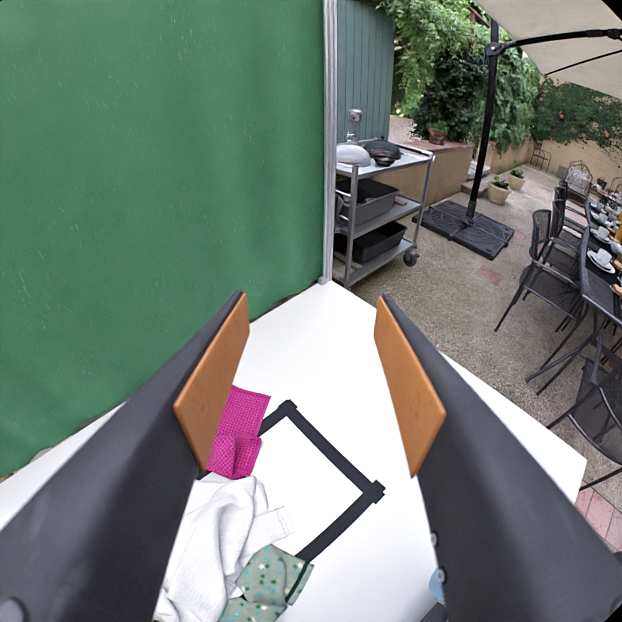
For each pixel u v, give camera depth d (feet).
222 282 1.906
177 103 1.048
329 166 1.836
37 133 0.687
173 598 0.768
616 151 13.348
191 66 0.977
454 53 6.983
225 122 1.267
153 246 1.395
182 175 1.293
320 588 0.950
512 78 10.127
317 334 2.151
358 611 0.846
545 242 4.791
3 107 0.512
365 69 7.107
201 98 1.119
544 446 1.325
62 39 0.519
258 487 1.321
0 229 0.752
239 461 1.448
